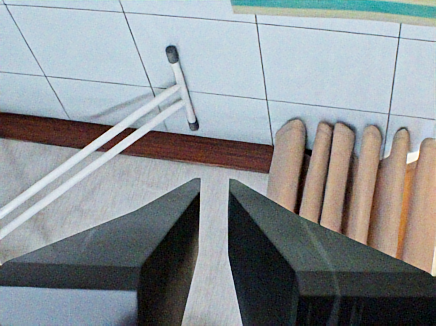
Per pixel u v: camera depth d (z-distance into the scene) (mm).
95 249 121
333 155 1744
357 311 110
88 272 111
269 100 1805
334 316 110
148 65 1781
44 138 2110
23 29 1753
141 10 1589
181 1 1532
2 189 2065
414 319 110
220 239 1904
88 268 112
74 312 110
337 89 1698
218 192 1970
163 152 2034
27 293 108
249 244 150
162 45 1692
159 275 130
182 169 2018
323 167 1763
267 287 135
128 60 1780
